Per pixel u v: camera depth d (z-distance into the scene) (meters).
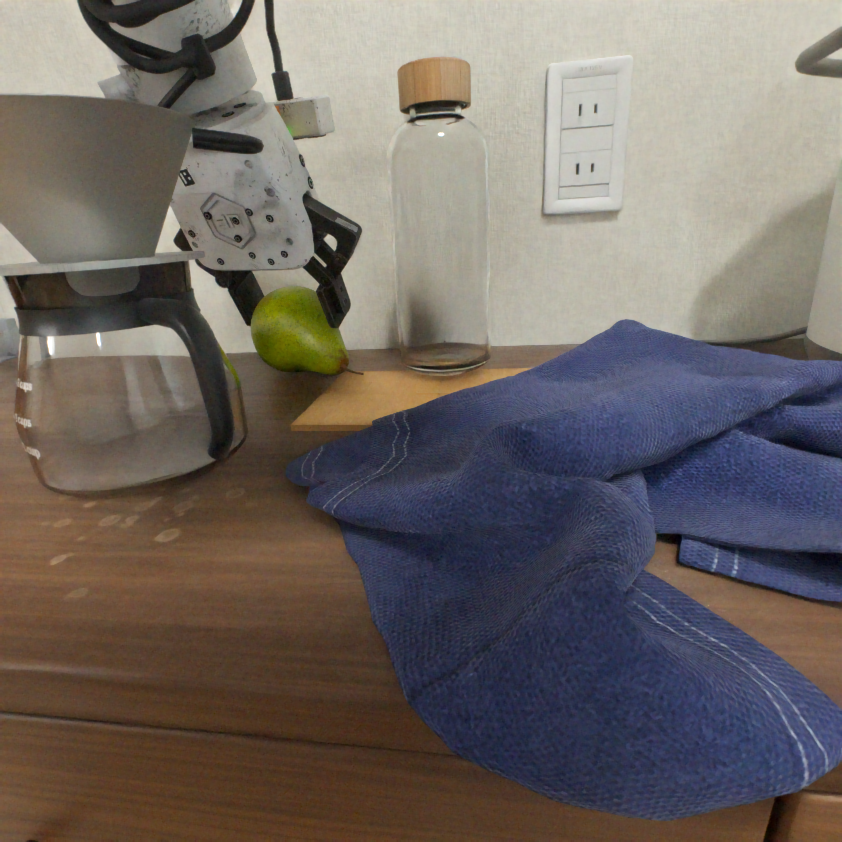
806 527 0.192
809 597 0.167
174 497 0.258
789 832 0.143
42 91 0.508
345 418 0.338
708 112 0.437
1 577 0.204
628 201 0.470
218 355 0.229
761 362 0.284
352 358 0.508
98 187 0.225
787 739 0.118
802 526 0.193
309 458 0.258
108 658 0.161
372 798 0.161
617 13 0.422
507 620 0.148
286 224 0.354
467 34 0.442
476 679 0.138
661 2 0.415
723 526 0.195
